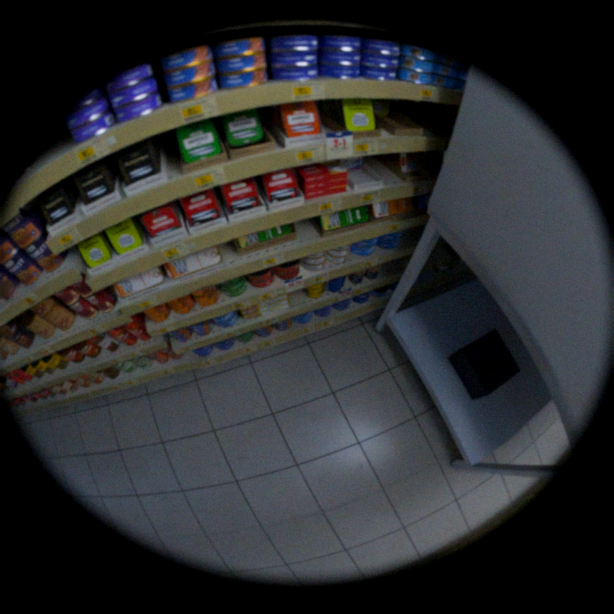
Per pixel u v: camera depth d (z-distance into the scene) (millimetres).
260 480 1050
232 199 574
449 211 581
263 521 928
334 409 1230
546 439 995
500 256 486
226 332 1064
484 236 508
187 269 706
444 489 961
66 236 406
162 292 705
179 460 1088
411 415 1190
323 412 1224
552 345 402
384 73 356
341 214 761
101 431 1133
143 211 454
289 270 885
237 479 1050
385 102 531
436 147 556
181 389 1287
